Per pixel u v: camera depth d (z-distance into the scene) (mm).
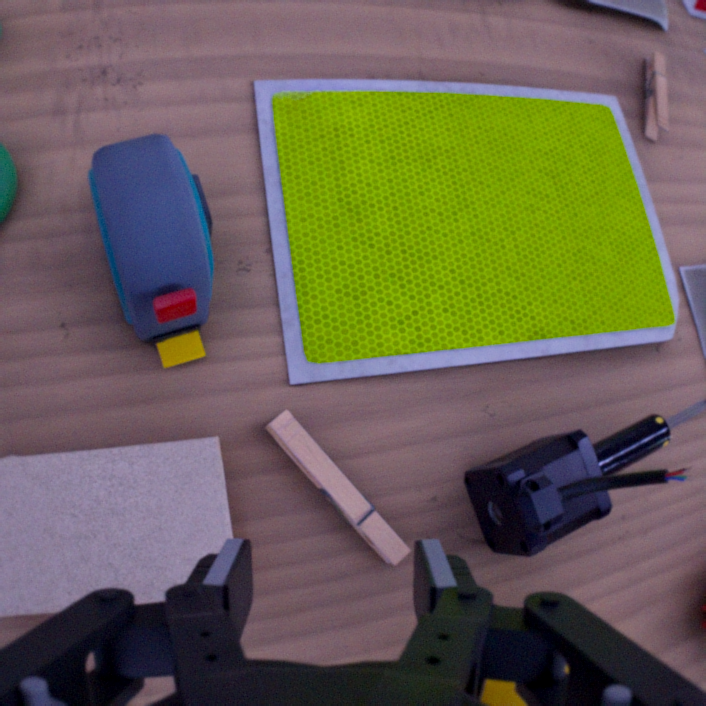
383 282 300
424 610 152
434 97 333
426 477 286
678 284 355
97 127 287
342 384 287
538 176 334
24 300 260
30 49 288
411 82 333
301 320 287
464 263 311
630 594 298
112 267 216
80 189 278
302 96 316
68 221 273
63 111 285
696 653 300
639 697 88
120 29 304
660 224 363
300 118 313
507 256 317
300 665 109
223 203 294
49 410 252
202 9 319
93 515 229
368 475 280
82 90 290
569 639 111
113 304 270
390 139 320
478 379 305
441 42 354
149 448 240
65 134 282
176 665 103
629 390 326
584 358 323
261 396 277
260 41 322
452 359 298
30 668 96
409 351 294
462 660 98
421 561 162
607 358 327
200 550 236
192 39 313
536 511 241
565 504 254
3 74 281
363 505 263
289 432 260
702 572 312
